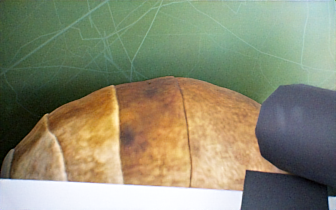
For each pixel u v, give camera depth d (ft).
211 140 0.430
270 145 0.252
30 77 0.529
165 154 0.423
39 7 0.521
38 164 0.435
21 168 0.442
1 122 0.531
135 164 0.419
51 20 0.524
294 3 0.550
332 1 0.554
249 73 0.554
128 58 0.537
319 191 0.245
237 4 0.543
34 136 0.455
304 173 0.246
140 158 0.421
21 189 0.240
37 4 0.521
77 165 0.424
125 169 0.418
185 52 0.543
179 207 0.237
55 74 0.531
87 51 0.532
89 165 0.423
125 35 0.534
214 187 0.419
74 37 0.529
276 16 0.550
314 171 0.239
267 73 0.556
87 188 0.243
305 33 0.555
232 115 0.447
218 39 0.546
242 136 0.438
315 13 0.554
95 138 0.431
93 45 0.532
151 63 0.541
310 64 0.560
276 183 0.248
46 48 0.527
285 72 0.558
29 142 0.454
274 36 0.552
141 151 0.423
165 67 0.543
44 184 0.244
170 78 0.470
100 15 0.529
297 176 0.254
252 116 0.453
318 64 0.561
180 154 0.422
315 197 0.241
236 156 0.430
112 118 0.437
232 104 0.456
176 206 0.237
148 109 0.441
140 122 0.434
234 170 0.426
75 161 0.426
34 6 0.521
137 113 0.438
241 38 0.548
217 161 0.425
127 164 0.420
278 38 0.553
